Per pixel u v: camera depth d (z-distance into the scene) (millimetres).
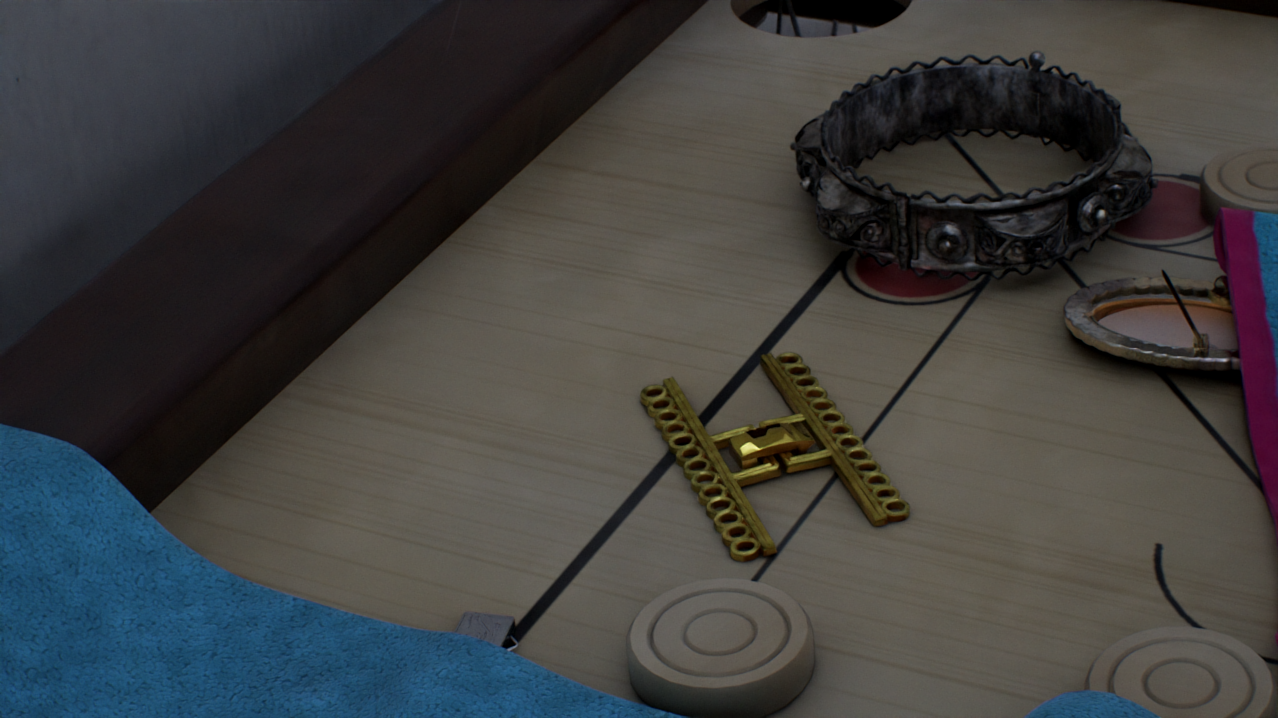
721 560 491
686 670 453
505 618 478
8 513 484
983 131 619
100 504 494
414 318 570
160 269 557
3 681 460
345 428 537
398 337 564
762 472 509
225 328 536
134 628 480
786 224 590
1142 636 450
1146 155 575
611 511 507
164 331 536
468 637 470
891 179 603
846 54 657
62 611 477
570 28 637
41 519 486
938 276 565
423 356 557
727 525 497
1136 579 476
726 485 507
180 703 465
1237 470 501
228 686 468
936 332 549
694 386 540
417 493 516
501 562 496
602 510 507
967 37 660
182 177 643
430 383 548
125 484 509
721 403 534
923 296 561
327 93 619
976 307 556
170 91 632
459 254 591
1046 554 485
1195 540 484
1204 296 545
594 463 520
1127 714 422
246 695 465
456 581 492
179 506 519
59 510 489
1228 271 530
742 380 540
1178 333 538
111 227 622
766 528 498
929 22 668
